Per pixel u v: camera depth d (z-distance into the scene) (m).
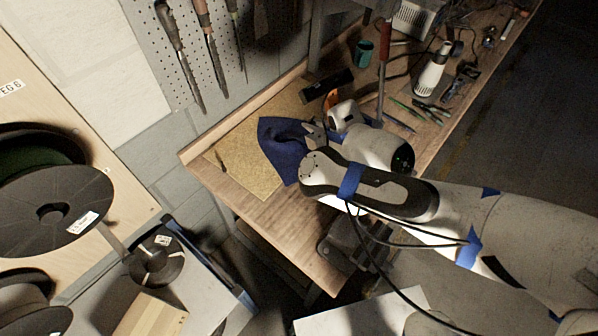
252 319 1.557
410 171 0.505
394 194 0.379
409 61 1.381
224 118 1.071
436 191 0.357
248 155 1.049
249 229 1.626
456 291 1.663
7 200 0.459
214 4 0.747
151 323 0.857
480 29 1.547
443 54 1.082
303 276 1.495
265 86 1.173
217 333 1.350
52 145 0.584
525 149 2.250
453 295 1.651
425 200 0.354
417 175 1.027
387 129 1.141
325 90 0.584
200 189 1.233
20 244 0.521
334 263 0.836
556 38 3.095
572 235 0.271
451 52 1.395
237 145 1.073
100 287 1.018
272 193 0.972
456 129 2.345
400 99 1.236
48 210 0.504
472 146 2.252
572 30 3.189
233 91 1.032
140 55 0.686
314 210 0.942
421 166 1.049
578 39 3.096
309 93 0.573
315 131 0.674
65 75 0.587
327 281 0.822
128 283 1.027
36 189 0.486
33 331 0.678
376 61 1.374
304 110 1.180
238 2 0.804
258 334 1.519
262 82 1.140
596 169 2.163
